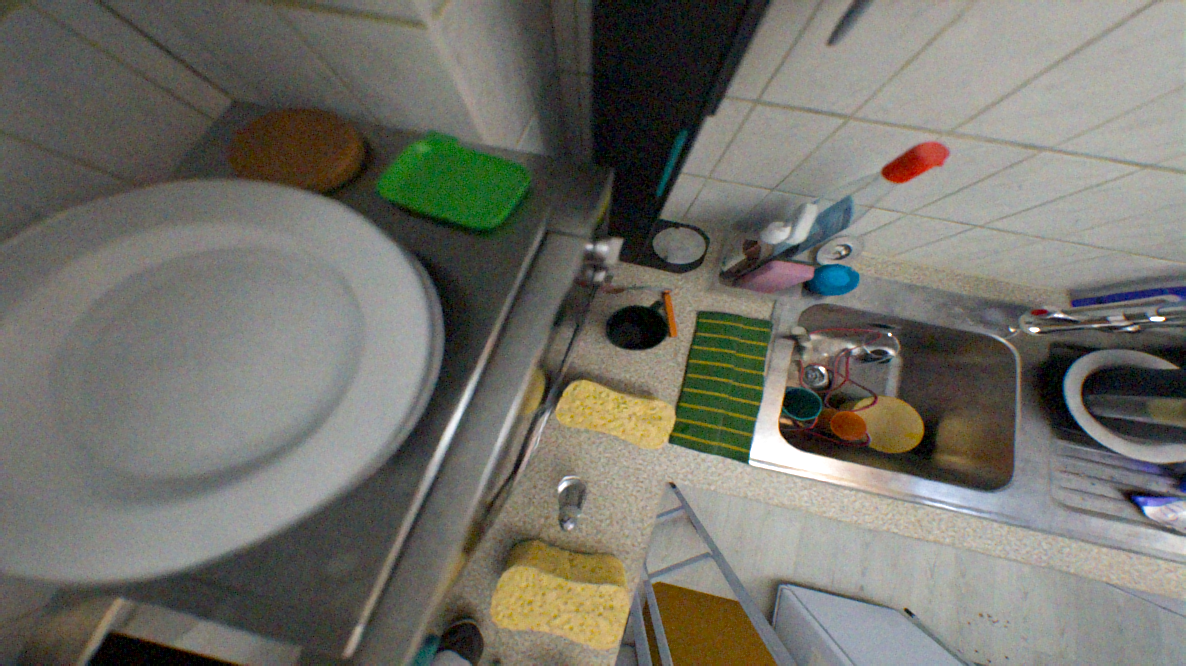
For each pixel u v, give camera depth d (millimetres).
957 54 182
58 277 120
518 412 148
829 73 207
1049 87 189
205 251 133
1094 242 311
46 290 119
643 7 121
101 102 154
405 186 162
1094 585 1084
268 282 131
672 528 1129
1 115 132
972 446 398
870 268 420
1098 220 282
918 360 496
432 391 137
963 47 179
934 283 414
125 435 116
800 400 462
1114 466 359
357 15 125
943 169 264
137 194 126
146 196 126
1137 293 356
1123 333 352
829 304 407
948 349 453
